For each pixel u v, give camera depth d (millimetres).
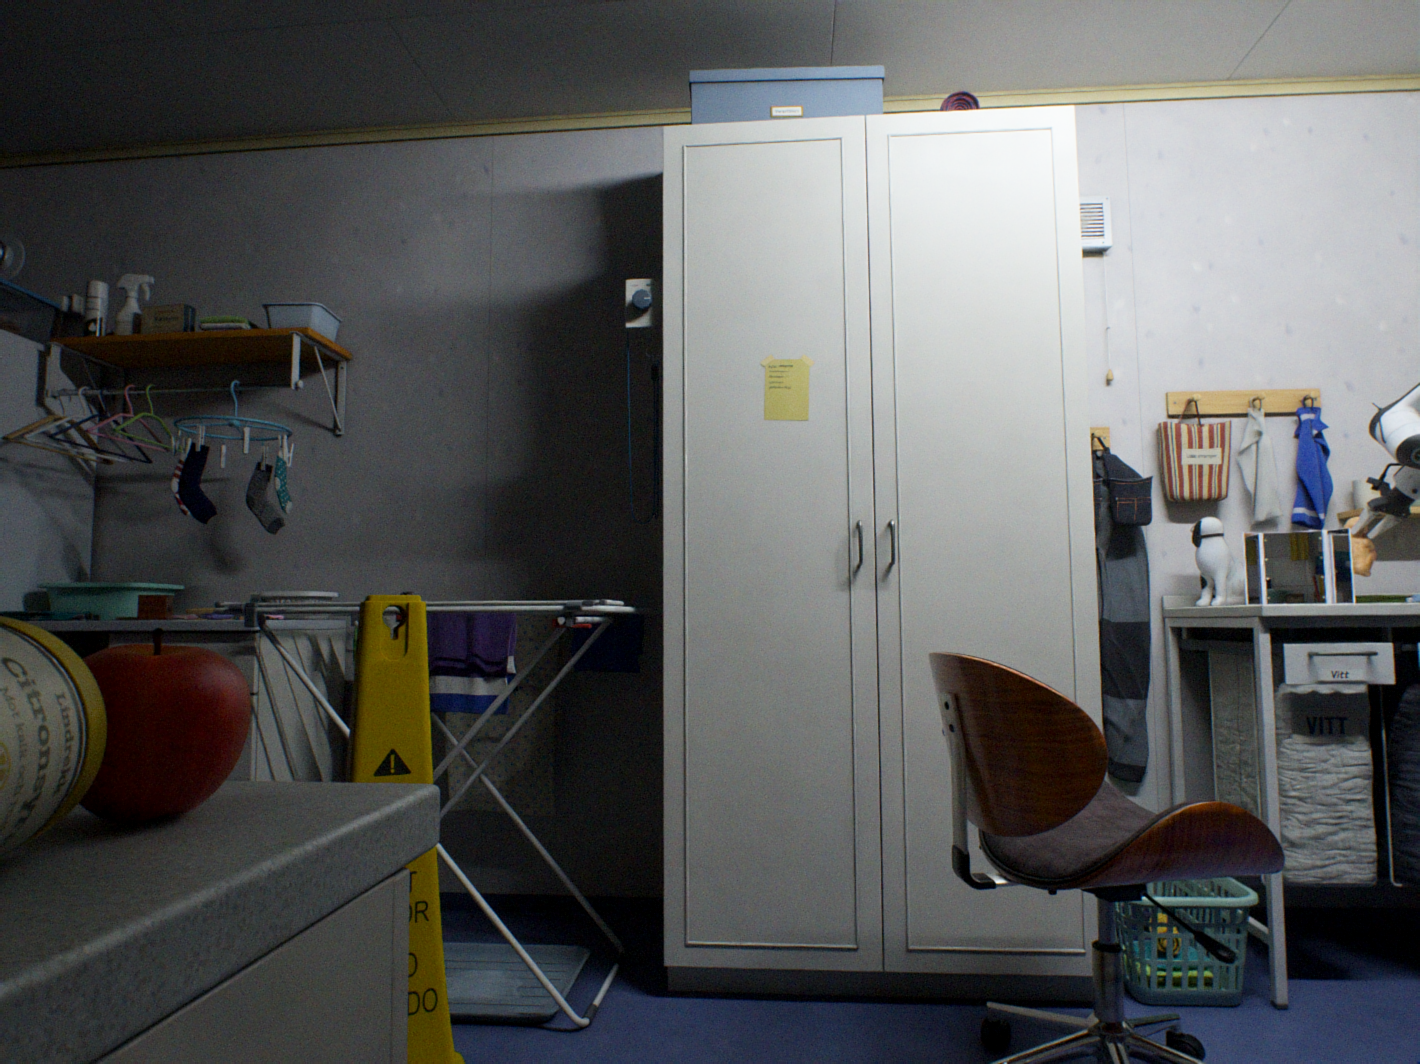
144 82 2631
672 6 2335
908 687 2037
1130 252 2660
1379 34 2435
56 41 2433
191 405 2888
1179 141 2675
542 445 2771
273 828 307
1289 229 2624
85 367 2761
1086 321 2654
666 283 2169
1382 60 2551
